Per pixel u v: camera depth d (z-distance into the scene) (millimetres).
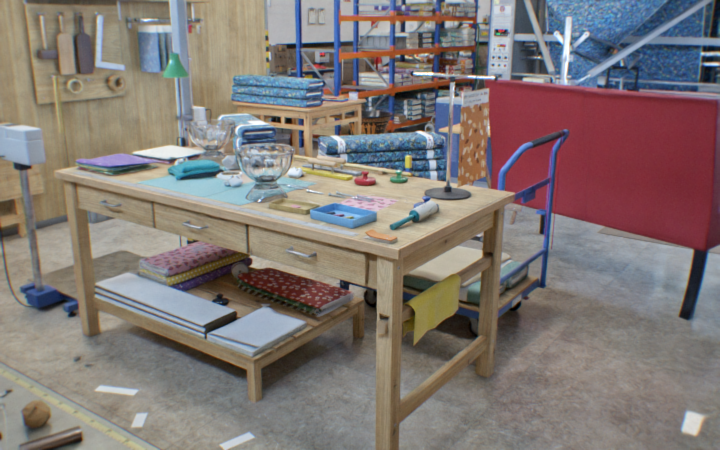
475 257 3490
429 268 3330
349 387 2770
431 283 3232
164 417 2554
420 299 2271
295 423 2522
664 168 3392
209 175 2892
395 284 2086
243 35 6094
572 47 5588
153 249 4397
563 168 3863
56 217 4909
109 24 4957
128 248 4413
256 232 2369
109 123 5134
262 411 2597
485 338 2795
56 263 4136
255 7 6156
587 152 3700
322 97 5852
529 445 2402
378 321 2120
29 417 1176
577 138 3714
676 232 3436
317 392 2732
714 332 3282
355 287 3800
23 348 3076
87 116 4975
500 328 3309
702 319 3424
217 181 2821
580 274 4018
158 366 2926
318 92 5369
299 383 2798
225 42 5935
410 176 2886
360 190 2692
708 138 3162
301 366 2935
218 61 5907
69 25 4709
